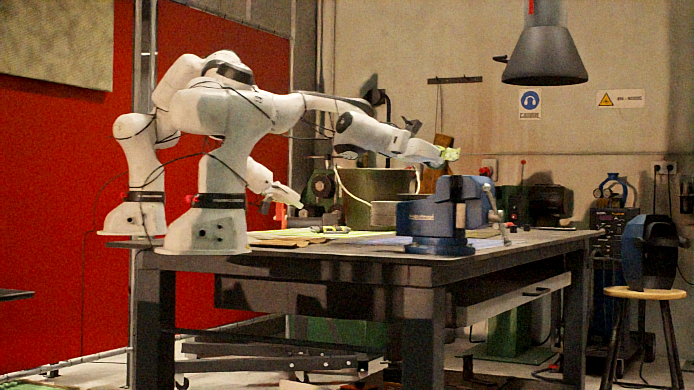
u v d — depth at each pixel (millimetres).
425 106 6243
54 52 3454
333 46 6538
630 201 5636
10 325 3330
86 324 3698
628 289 3620
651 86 5582
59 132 3539
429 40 6231
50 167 3499
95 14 3660
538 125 5894
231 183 2076
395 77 6343
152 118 2831
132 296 3959
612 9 5687
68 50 3520
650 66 5585
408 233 2212
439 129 6197
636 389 4602
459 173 6132
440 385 2137
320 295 2534
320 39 6608
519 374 4935
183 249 2032
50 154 3498
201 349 4893
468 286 3355
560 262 3549
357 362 4482
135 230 2822
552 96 5854
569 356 3733
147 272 2456
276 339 2239
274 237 2559
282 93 5123
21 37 3302
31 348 3426
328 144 6577
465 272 2326
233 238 2061
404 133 2496
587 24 5756
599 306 5416
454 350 5654
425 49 6244
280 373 4854
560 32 3053
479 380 3751
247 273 2326
